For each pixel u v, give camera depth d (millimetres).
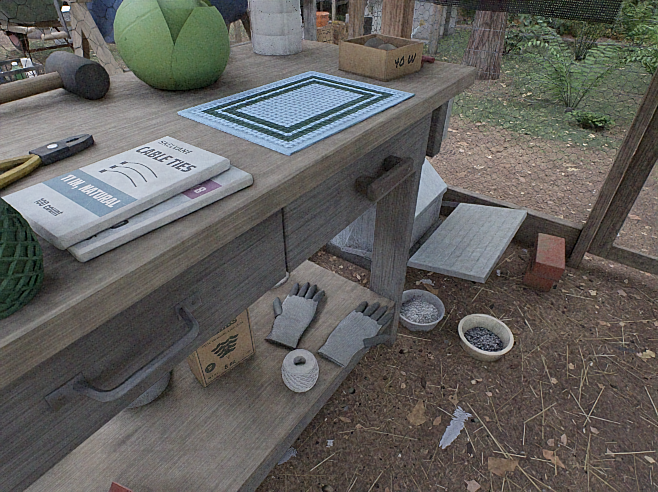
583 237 1478
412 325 1273
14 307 269
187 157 407
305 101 612
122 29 574
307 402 881
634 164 1338
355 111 579
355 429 1040
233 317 504
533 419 1067
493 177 2139
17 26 3659
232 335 896
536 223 1608
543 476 955
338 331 1021
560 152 2385
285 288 1164
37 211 326
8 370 261
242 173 407
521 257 1604
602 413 1082
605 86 3466
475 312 1369
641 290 1462
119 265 311
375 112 576
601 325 1328
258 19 818
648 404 1104
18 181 414
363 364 1200
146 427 833
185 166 391
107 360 371
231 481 752
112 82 691
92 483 748
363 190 636
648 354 1233
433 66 794
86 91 600
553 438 1027
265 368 949
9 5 3481
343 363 950
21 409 321
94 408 379
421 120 763
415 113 632
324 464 972
